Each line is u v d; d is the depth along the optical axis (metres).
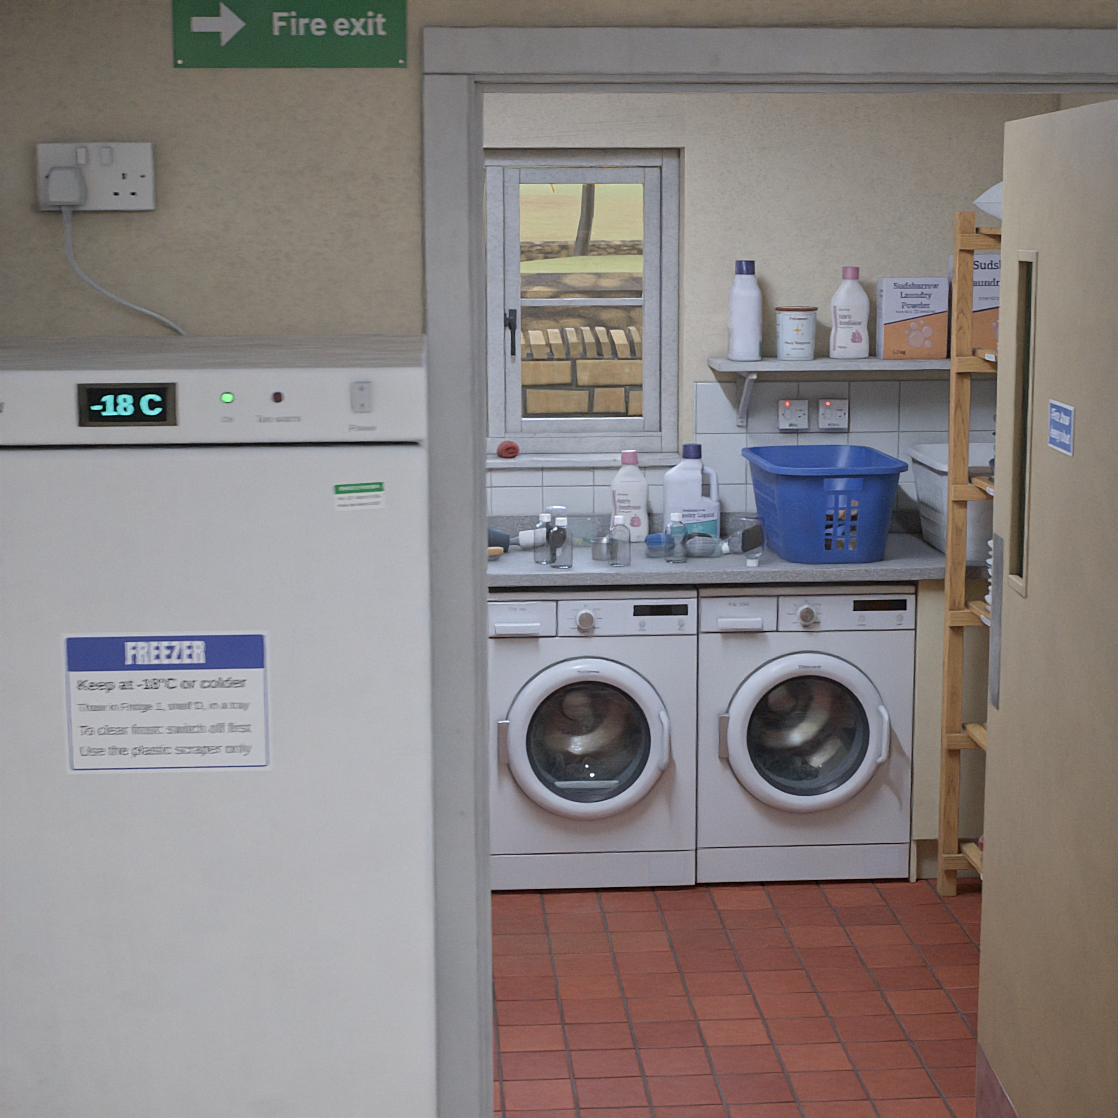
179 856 2.159
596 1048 4.694
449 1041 2.895
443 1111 2.911
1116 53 2.732
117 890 2.161
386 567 2.124
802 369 5.910
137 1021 2.185
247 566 2.115
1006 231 3.870
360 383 2.087
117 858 2.156
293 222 2.715
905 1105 4.384
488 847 2.916
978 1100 4.157
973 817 5.813
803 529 5.666
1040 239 3.608
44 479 2.088
